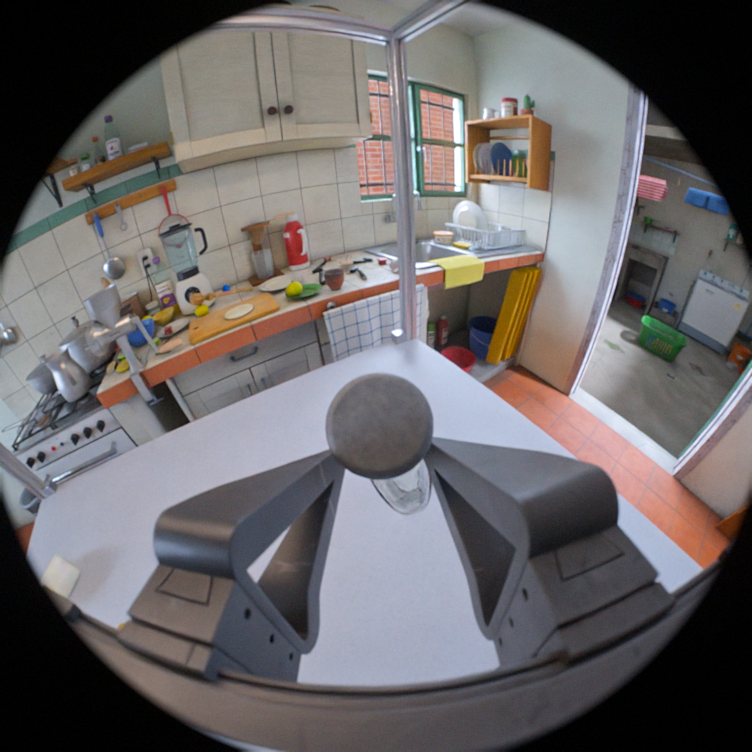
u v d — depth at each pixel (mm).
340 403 84
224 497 51
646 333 2028
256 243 1086
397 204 688
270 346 996
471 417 667
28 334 663
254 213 1090
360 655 290
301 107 703
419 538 448
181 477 558
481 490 52
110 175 606
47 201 501
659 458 1171
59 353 589
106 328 553
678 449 1176
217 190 935
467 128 1213
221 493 54
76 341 670
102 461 708
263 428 682
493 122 1089
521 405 1693
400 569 405
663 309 2574
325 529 80
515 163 1176
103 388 625
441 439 95
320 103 723
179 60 392
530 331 1829
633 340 2249
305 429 674
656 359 1962
